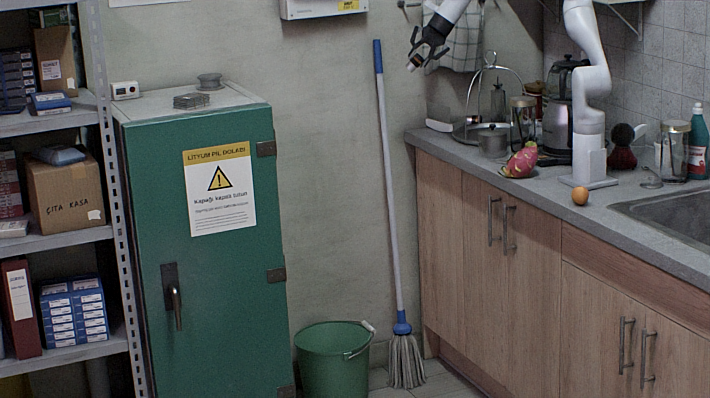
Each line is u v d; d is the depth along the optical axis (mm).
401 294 3958
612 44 3662
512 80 4060
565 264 3159
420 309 4184
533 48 4058
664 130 3137
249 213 3289
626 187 3177
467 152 3604
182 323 3302
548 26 3999
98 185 3137
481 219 3585
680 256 2640
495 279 3570
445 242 3864
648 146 3580
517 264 3418
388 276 4082
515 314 3488
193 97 3202
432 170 3855
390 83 3856
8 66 3160
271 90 3678
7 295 3108
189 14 3486
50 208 3098
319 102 3764
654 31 3445
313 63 3713
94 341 3282
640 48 3527
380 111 3800
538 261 3297
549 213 3189
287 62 3673
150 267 3207
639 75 3559
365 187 3934
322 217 3897
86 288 3271
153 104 3289
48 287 3294
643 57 3521
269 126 3236
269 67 3652
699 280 2548
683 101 3379
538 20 4032
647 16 3462
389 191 3865
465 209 3677
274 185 3297
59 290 3268
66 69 3221
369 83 3822
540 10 4024
